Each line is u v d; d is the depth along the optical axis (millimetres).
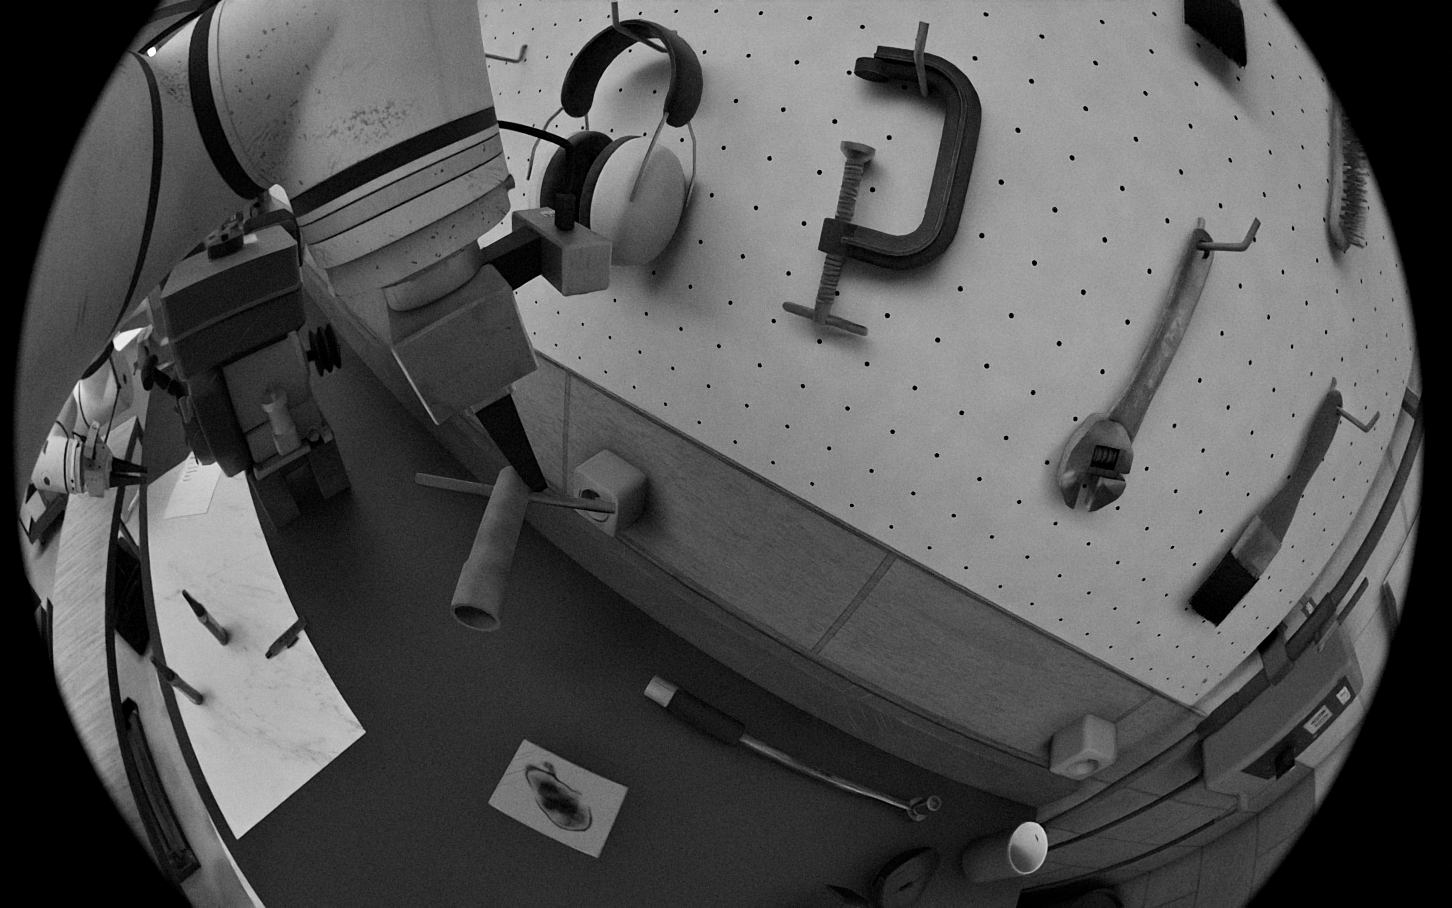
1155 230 150
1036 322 221
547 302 428
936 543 320
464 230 138
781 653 485
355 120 80
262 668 292
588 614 560
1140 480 211
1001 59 157
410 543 552
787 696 510
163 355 536
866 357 292
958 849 338
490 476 665
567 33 277
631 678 500
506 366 183
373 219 107
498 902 222
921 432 293
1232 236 112
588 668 495
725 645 523
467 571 208
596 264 186
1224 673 177
